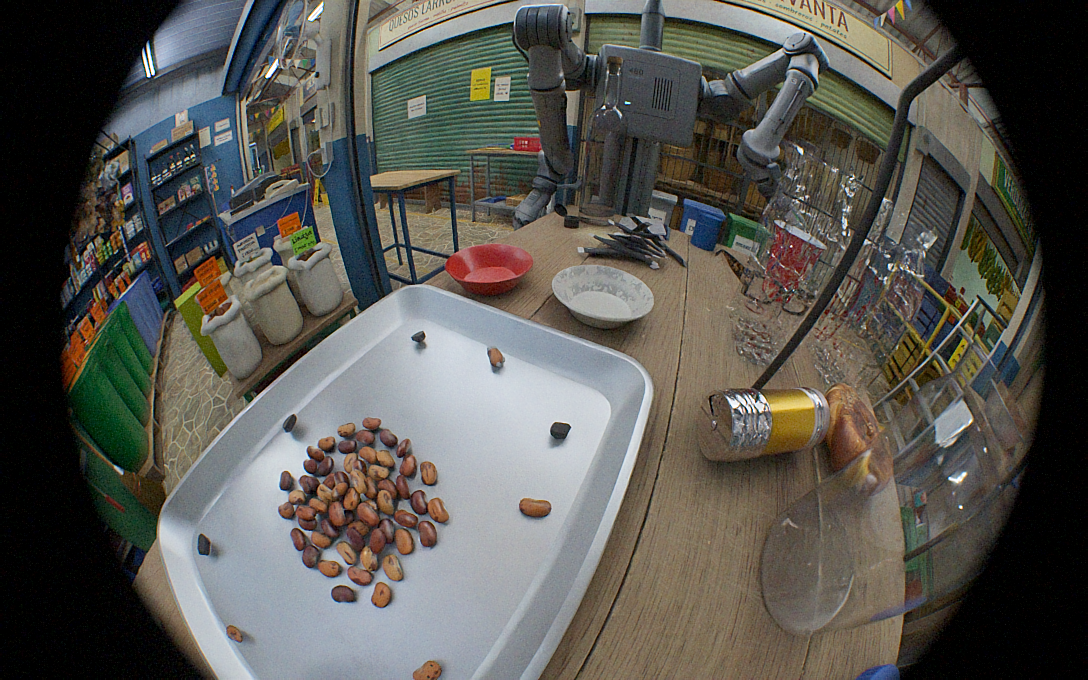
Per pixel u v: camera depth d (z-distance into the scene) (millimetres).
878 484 86
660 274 369
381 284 1438
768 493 132
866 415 137
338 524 95
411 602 81
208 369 954
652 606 88
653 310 295
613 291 308
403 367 203
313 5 1429
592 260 383
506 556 110
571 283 300
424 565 98
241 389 631
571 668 63
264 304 718
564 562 102
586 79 527
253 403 122
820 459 145
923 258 1108
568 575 92
